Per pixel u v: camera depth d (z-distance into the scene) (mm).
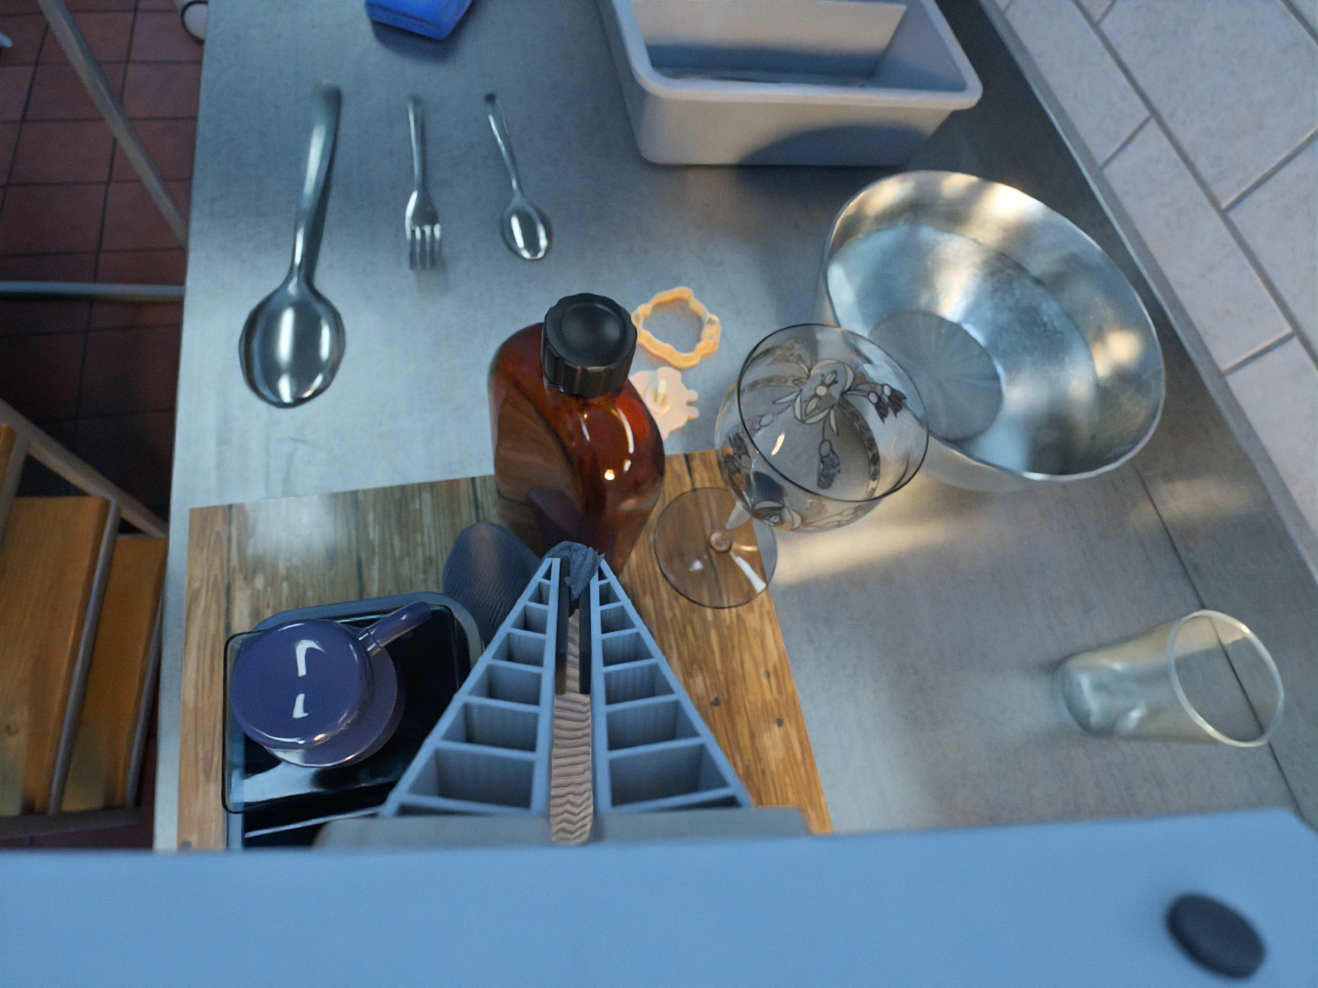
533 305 477
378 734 169
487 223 499
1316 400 412
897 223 489
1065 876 50
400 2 549
